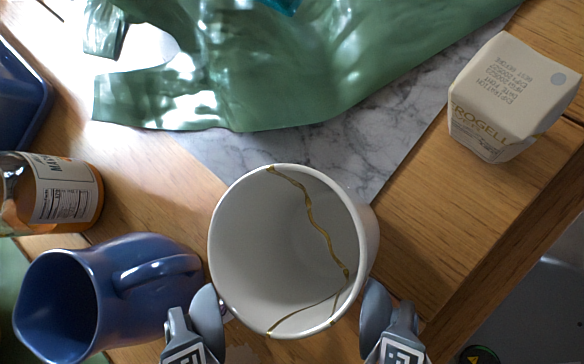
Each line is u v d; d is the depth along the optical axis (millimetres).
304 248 294
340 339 288
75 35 410
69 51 416
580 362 707
